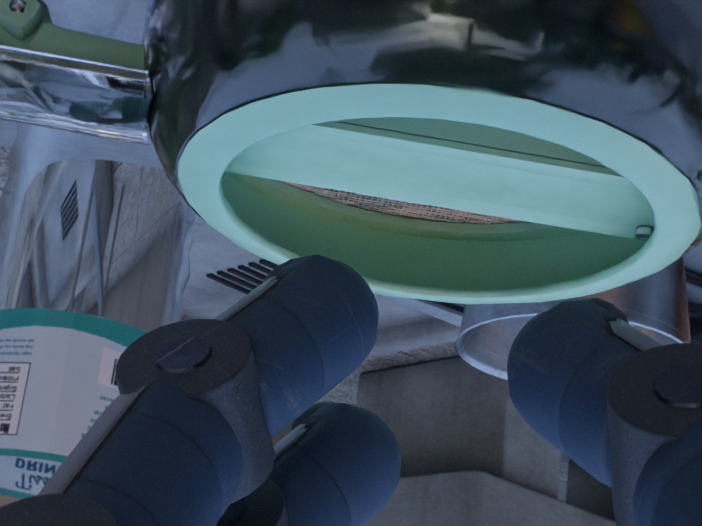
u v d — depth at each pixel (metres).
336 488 0.188
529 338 0.186
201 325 0.176
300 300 0.179
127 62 0.254
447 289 0.295
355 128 0.250
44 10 0.260
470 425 2.327
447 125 0.252
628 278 0.274
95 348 0.438
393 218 0.309
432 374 2.424
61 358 0.434
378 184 0.268
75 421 0.429
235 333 0.173
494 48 0.215
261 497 0.183
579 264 0.297
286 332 0.176
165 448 0.157
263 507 0.182
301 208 0.307
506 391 2.297
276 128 0.233
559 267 0.300
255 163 0.266
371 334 0.185
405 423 2.430
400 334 2.171
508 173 0.257
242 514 0.181
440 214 0.307
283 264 0.192
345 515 0.189
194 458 0.159
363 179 0.267
